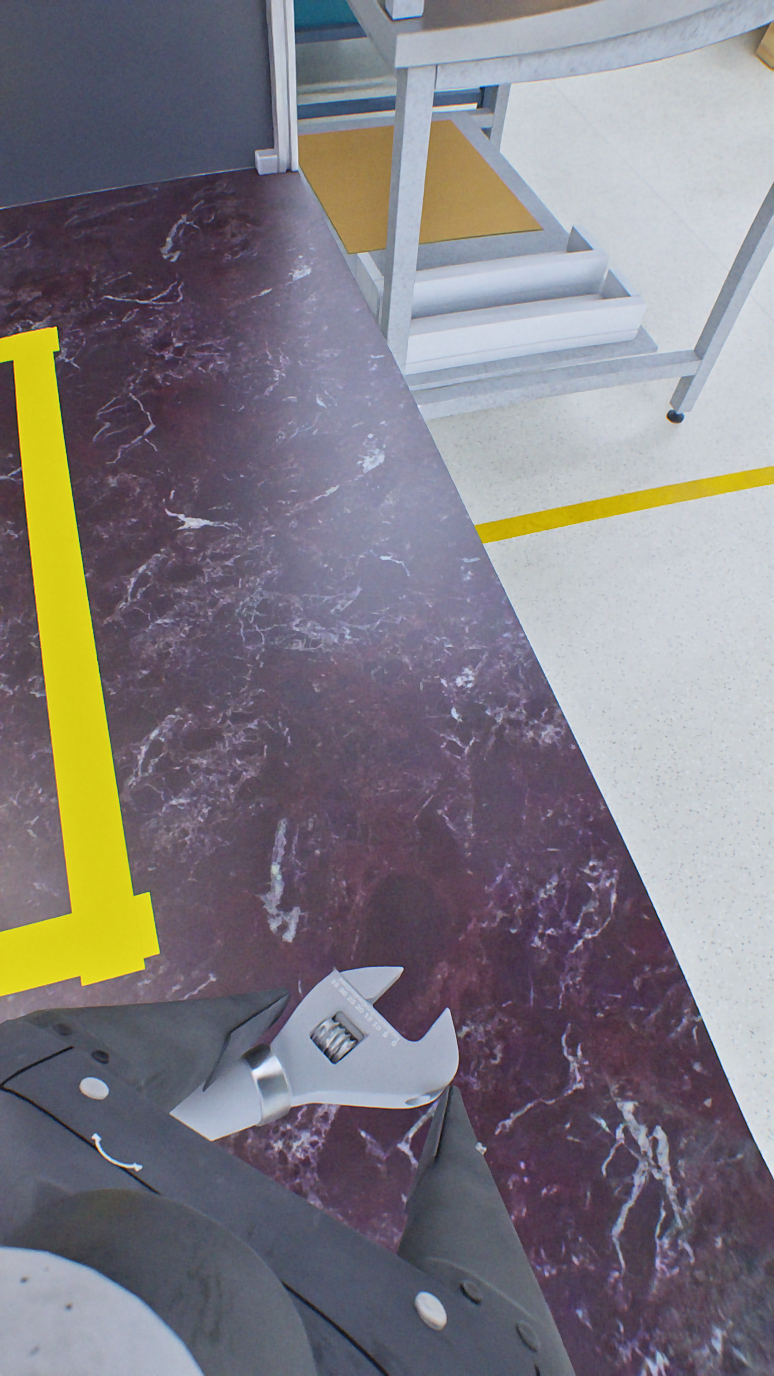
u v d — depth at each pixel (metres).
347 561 0.476
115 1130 0.132
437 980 0.355
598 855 0.385
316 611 0.457
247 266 0.627
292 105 0.654
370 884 0.376
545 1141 0.321
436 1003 0.350
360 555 0.478
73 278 0.619
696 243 2.023
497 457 1.582
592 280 1.531
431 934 0.365
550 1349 0.138
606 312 1.404
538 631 1.370
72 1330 0.075
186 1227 0.103
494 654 0.443
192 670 0.435
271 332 0.584
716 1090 0.330
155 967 0.355
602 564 1.448
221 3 0.595
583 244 1.526
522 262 1.463
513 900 0.374
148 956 0.358
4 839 0.384
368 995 0.286
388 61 0.935
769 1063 1.018
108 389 0.550
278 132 0.672
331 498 0.501
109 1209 0.105
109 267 0.626
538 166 2.209
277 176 0.705
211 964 0.357
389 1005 0.349
